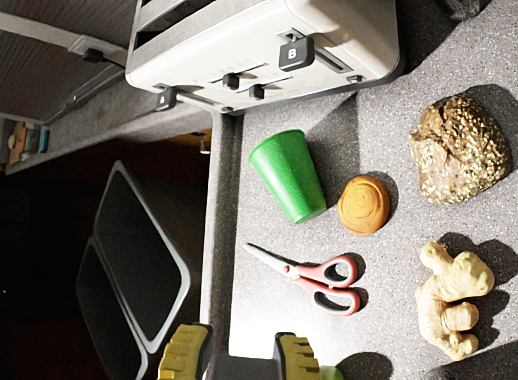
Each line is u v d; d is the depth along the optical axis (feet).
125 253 3.631
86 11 2.123
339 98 1.584
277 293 1.717
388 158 1.393
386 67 1.238
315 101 1.677
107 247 3.563
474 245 1.116
